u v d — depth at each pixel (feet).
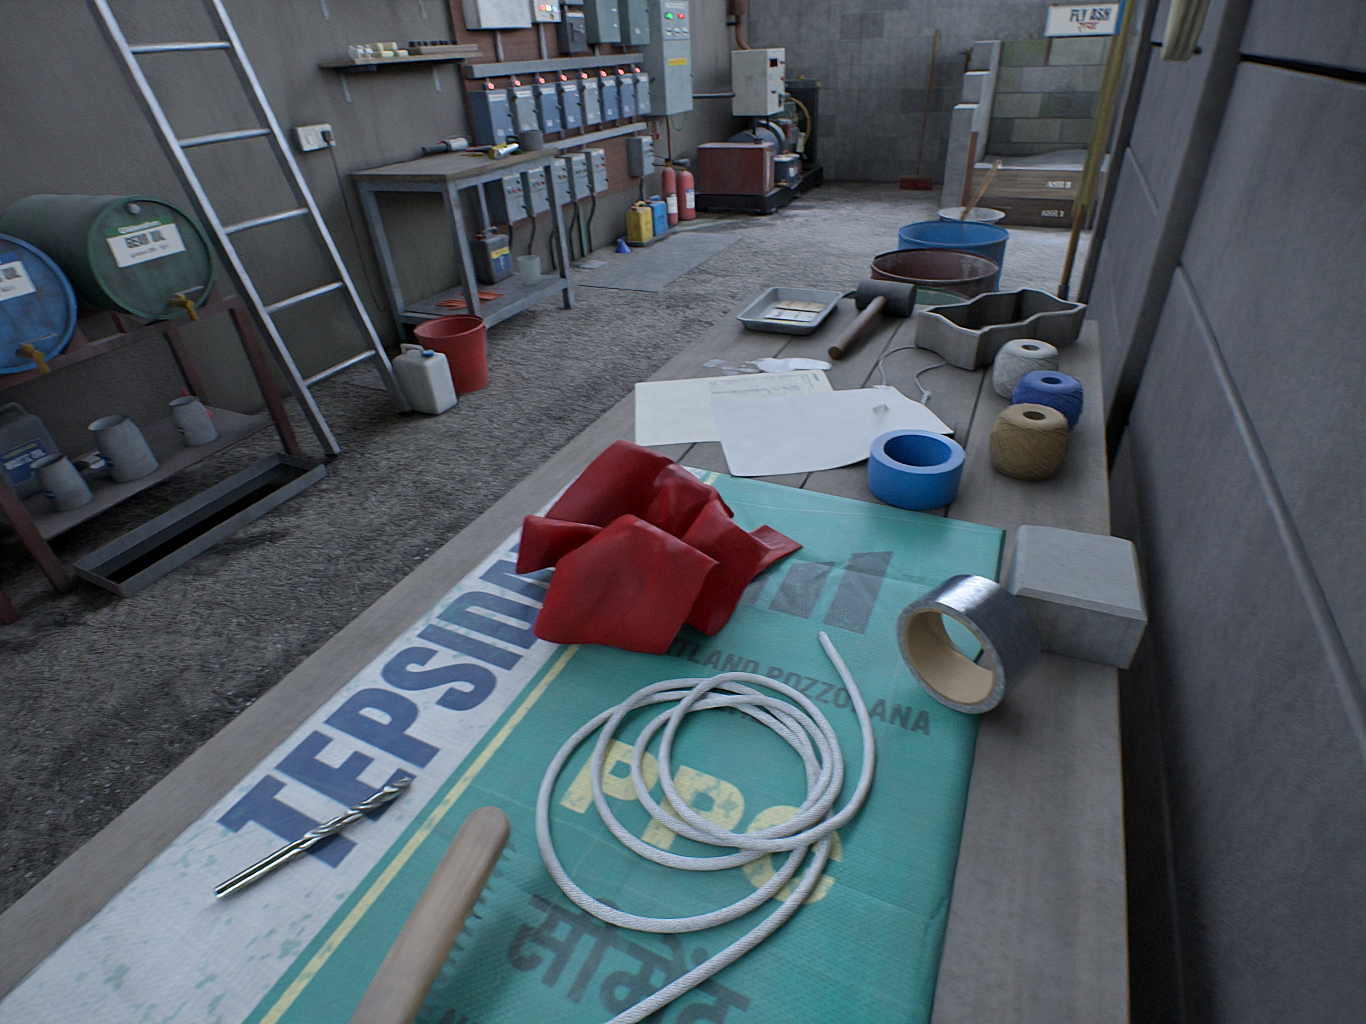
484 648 2.061
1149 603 3.001
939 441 2.658
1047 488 2.622
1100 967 1.272
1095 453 2.817
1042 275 13.577
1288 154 2.336
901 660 1.936
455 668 1.999
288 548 7.109
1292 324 2.027
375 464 8.514
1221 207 3.102
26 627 6.258
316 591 6.498
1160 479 3.203
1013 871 1.433
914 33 20.502
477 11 11.806
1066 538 2.045
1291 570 1.698
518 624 2.141
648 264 15.649
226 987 1.313
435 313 11.559
